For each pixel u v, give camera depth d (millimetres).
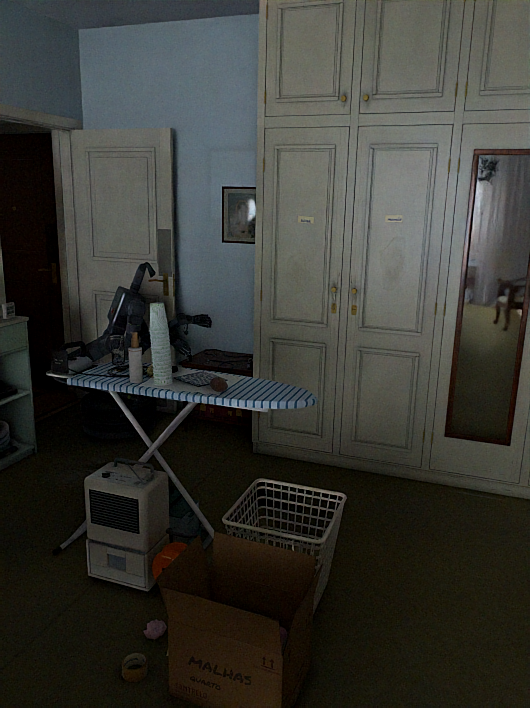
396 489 3519
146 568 2472
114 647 2227
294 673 1947
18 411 3860
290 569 2090
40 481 3517
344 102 3257
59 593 2524
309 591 1909
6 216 4966
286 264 3577
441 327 3351
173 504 2854
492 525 3144
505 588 2625
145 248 4411
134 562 2487
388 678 2110
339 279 3490
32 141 4722
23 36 3888
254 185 4179
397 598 2542
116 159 4327
